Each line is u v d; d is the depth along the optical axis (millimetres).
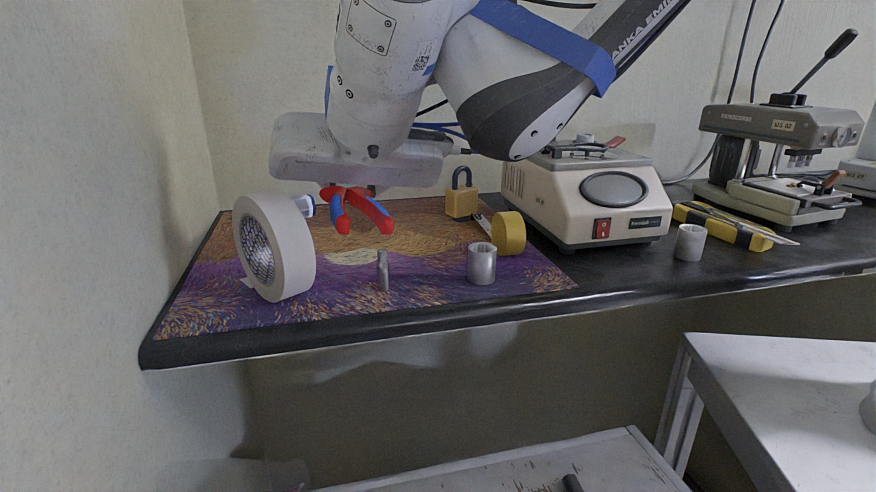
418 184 572
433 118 835
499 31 376
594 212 606
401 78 371
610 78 386
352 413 1043
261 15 710
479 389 1109
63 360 313
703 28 899
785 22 938
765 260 621
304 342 460
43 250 302
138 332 435
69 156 344
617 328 1145
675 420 723
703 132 989
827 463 479
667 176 1009
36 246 295
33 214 295
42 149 311
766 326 995
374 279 561
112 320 387
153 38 552
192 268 587
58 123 333
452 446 1159
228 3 694
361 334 473
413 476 480
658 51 894
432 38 351
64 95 345
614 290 544
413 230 718
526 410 1175
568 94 370
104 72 414
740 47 909
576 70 356
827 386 591
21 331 274
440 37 360
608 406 1246
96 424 347
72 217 340
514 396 1146
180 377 537
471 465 493
